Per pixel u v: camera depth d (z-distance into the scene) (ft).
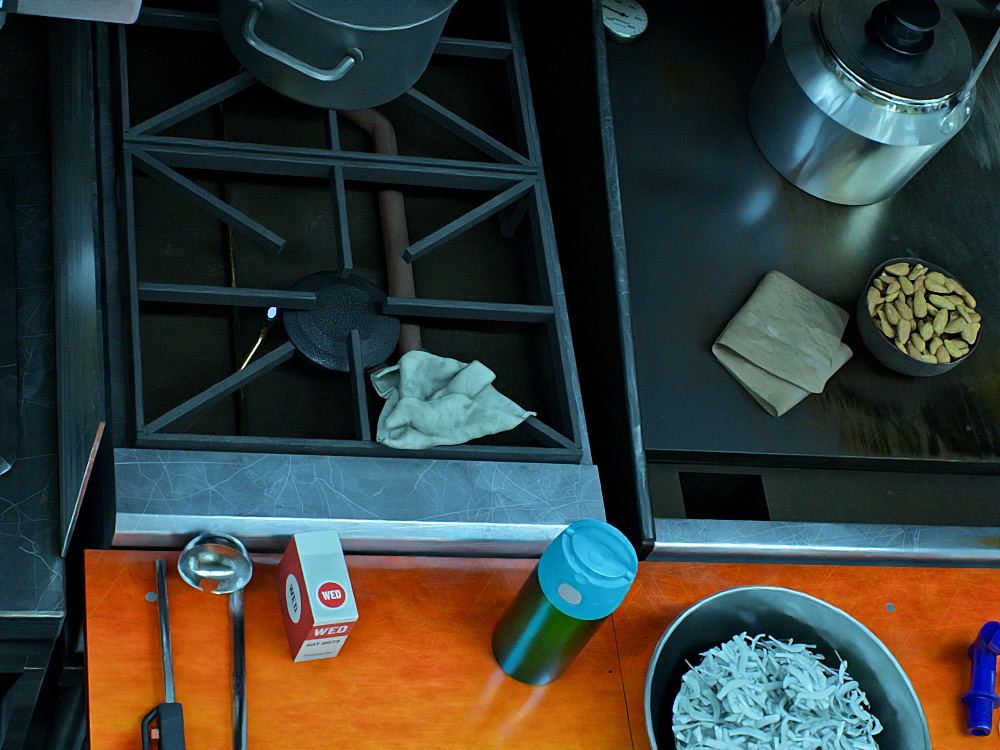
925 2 6.615
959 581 6.346
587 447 6.100
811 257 6.794
